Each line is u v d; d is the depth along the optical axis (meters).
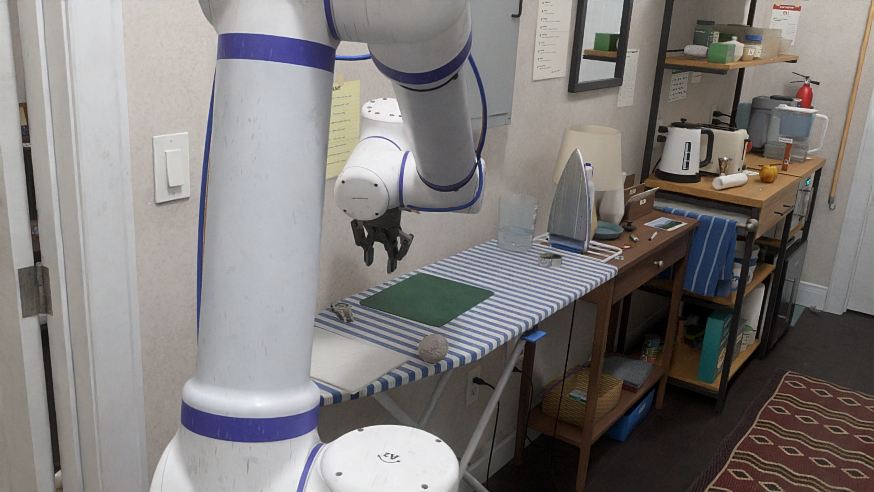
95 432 1.408
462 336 1.664
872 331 4.253
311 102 0.877
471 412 2.573
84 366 1.378
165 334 1.488
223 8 0.867
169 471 0.909
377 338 1.629
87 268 1.315
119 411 1.425
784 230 3.627
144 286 1.425
